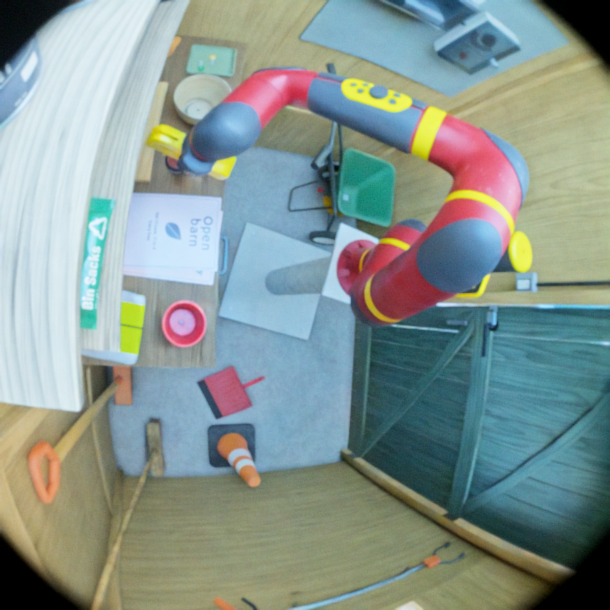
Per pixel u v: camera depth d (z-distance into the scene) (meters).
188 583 0.851
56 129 0.181
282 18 0.821
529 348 1.037
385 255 0.774
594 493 0.658
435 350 1.494
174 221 0.889
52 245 0.188
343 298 1.134
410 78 1.124
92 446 1.063
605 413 0.698
